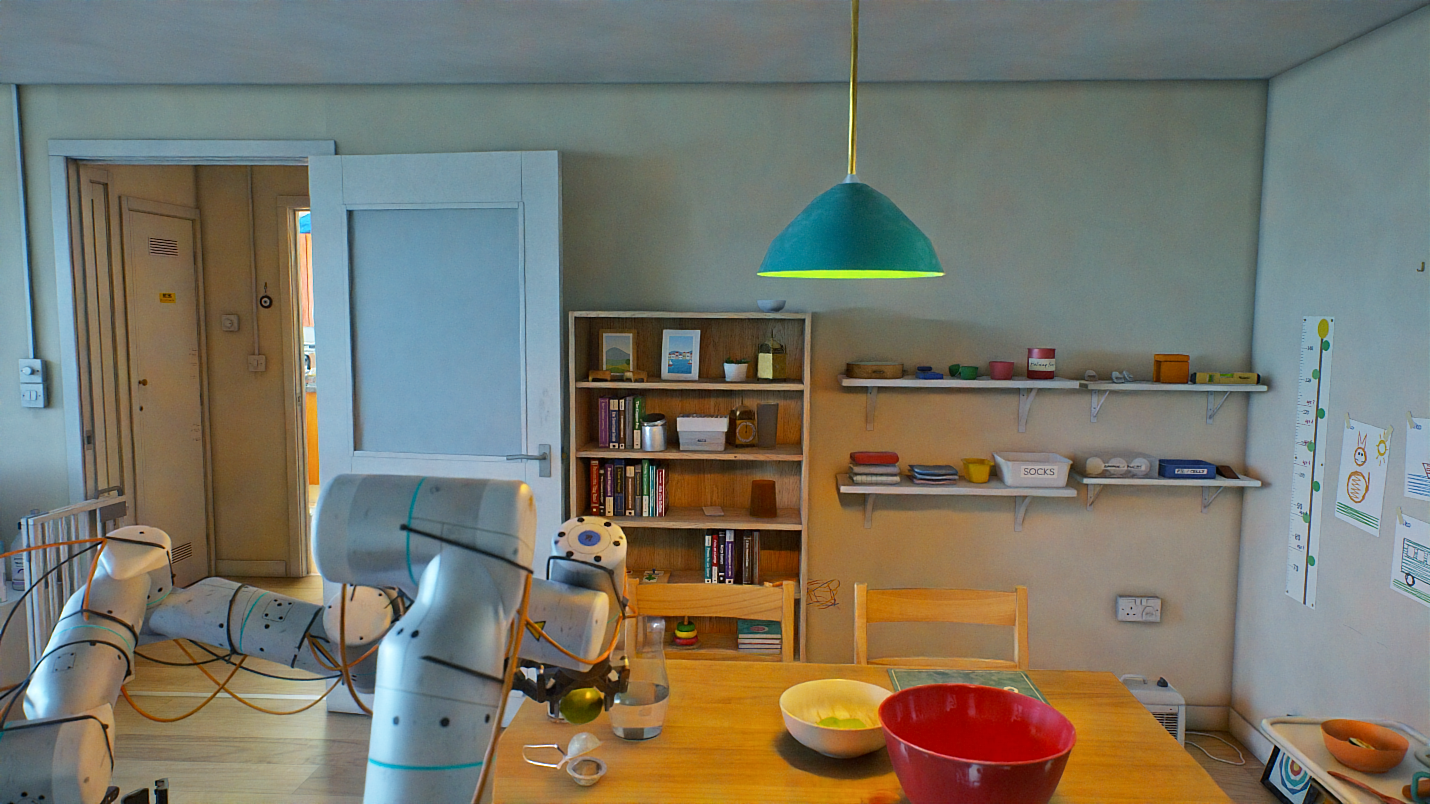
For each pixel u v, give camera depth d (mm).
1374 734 1733
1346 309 2842
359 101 3471
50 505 3679
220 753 3284
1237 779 3155
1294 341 3119
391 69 3242
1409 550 2551
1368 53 2758
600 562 1233
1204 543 3466
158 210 4908
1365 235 2757
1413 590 2534
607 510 3345
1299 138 3108
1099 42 2860
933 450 3484
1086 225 3380
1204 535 3463
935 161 3386
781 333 3440
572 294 3498
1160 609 3463
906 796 1512
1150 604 3462
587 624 1177
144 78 3411
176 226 5084
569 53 3018
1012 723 1537
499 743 1686
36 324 3613
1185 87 3319
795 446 3415
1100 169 3360
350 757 3258
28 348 3624
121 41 2940
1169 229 3367
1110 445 3449
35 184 3562
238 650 1563
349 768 3180
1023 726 1523
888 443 3490
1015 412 3456
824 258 1469
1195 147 3336
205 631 1549
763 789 1531
